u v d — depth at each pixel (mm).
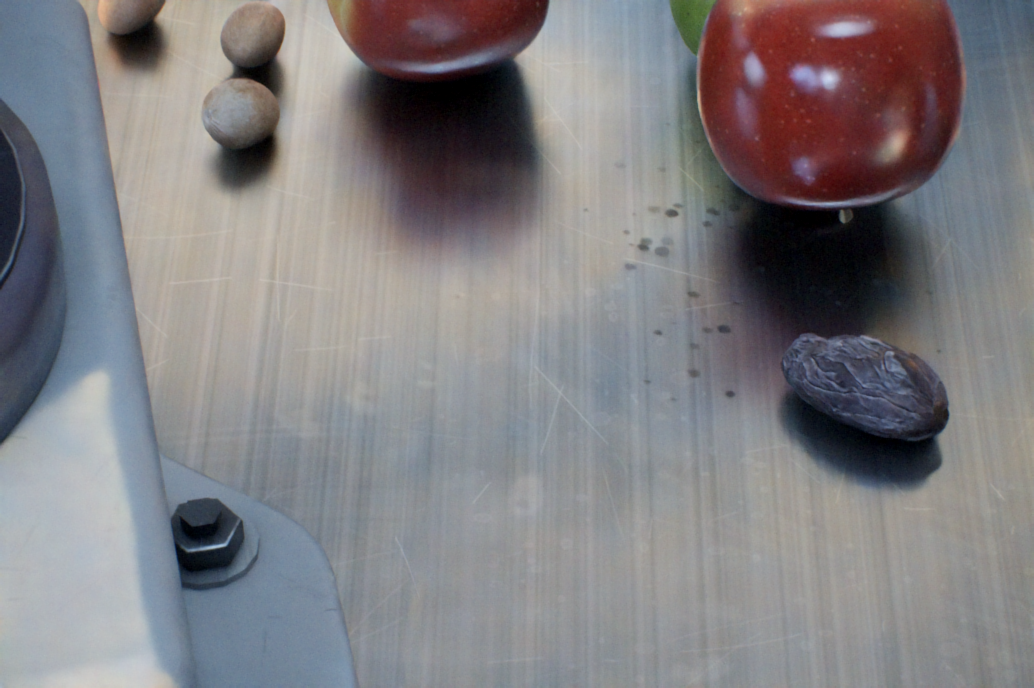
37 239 503
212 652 632
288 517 664
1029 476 736
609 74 867
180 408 759
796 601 705
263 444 748
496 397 761
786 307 787
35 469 493
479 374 767
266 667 629
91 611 468
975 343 775
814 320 782
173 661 463
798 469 739
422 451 746
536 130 847
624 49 877
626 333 779
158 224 816
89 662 460
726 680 686
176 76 869
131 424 504
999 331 778
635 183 828
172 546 489
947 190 824
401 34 821
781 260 801
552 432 750
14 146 523
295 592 646
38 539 481
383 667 690
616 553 717
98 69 872
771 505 729
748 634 697
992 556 715
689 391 762
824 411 748
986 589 707
